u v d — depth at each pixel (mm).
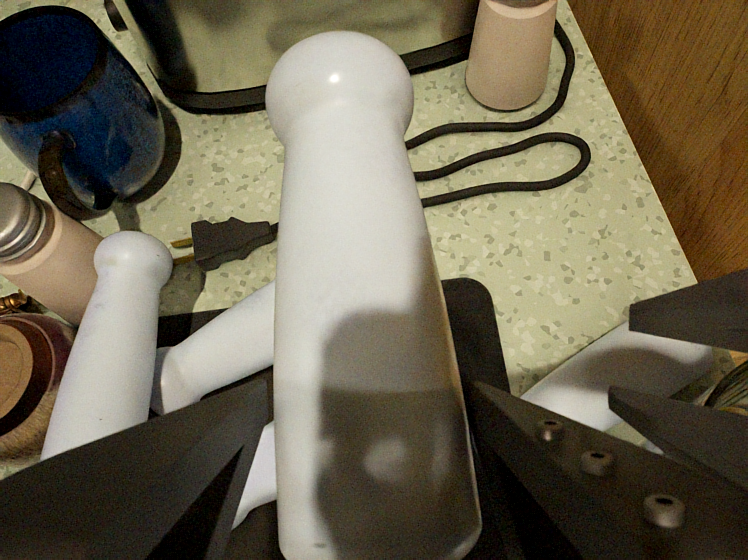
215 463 110
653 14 496
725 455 104
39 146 356
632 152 424
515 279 395
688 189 505
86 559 68
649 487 84
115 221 434
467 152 434
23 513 74
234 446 120
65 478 84
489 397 128
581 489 84
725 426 107
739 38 404
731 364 365
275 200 431
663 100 511
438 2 403
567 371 333
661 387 326
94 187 394
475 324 382
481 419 134
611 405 128
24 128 344
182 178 444
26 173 456
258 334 347
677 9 463
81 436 293
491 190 416
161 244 346
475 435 139
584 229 405
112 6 441
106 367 308
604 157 424
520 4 367
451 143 438
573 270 394
